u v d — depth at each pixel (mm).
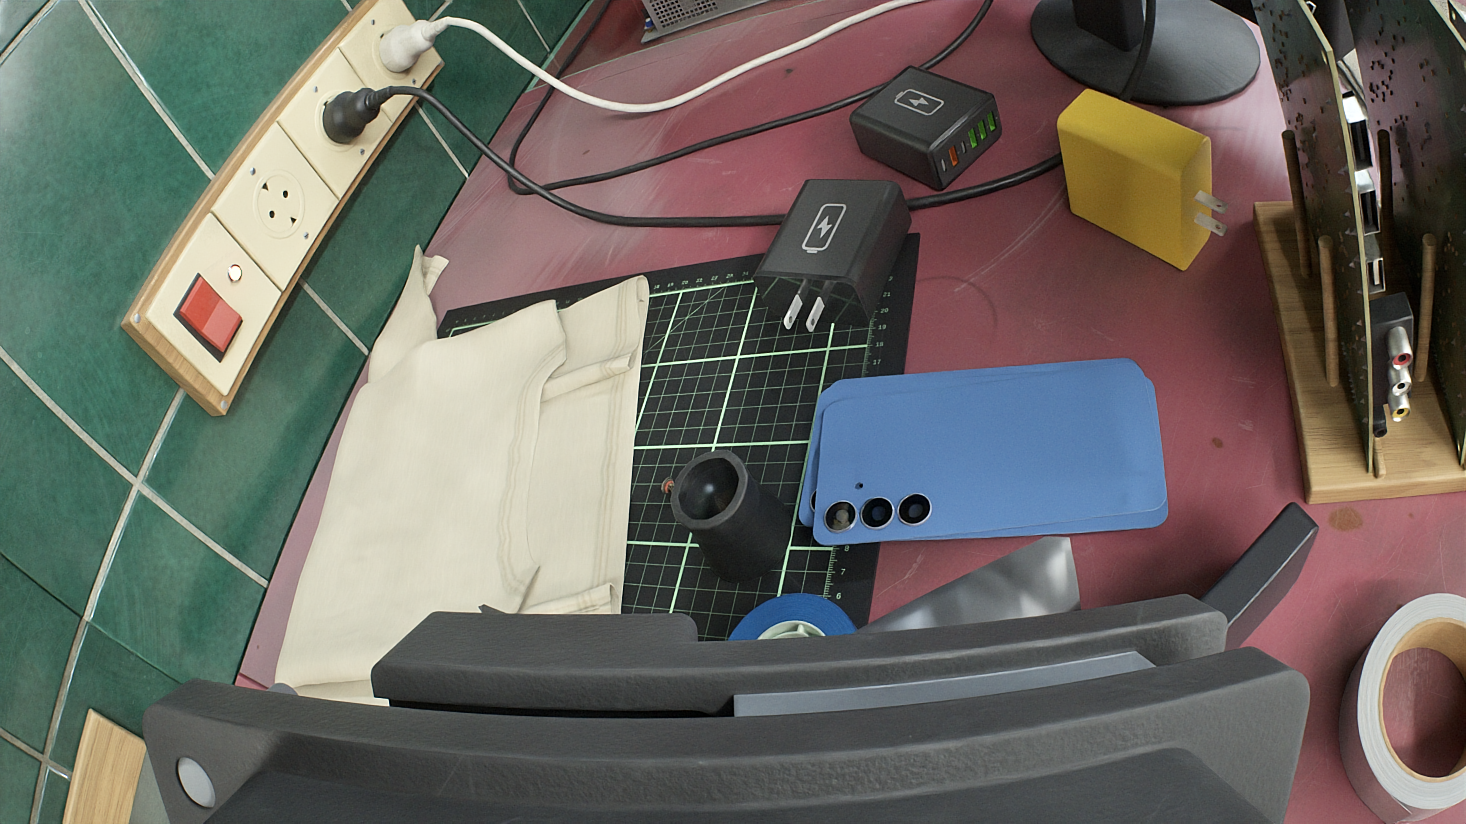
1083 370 323
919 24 538
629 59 693
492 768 50
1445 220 179
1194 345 313
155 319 375
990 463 313
